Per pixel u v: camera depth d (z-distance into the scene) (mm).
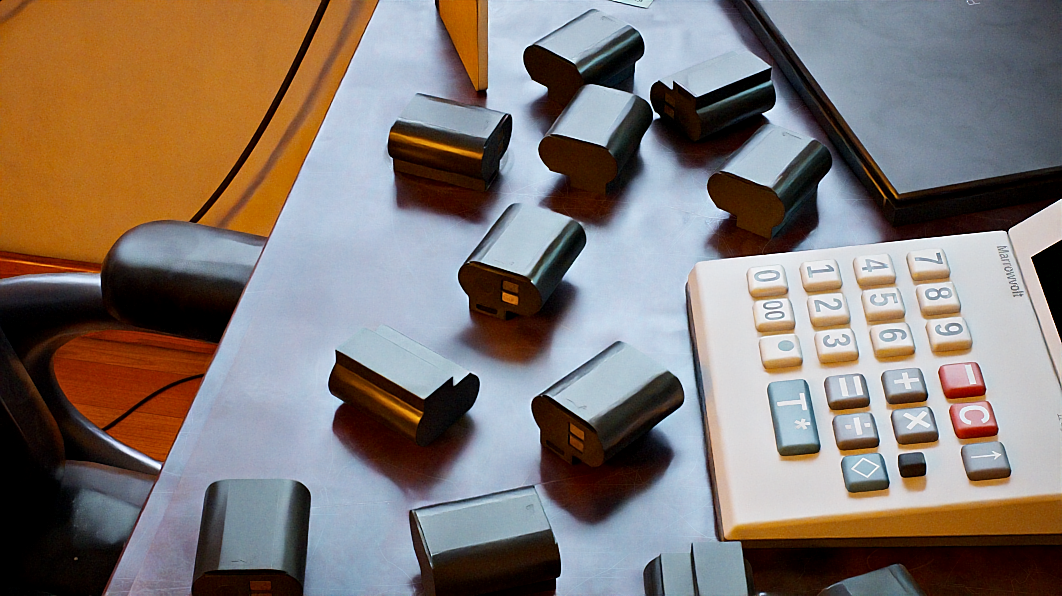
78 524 1241
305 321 1003
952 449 889
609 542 887
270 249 1048
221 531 844
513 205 1027
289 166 1944
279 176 1954
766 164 1057
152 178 1987
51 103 1949
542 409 919
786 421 908
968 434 891
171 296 1202
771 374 940
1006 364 927
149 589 862
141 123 1944
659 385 921
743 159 1060
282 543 840
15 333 1289
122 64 1901
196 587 832
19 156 2001
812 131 1138
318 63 1857
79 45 1896
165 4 1846
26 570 1228
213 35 1859
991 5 1207
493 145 1080
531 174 1103
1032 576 875
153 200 2005
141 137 1955
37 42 1903
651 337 996
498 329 1000
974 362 925
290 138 1921
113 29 1876
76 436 1342
